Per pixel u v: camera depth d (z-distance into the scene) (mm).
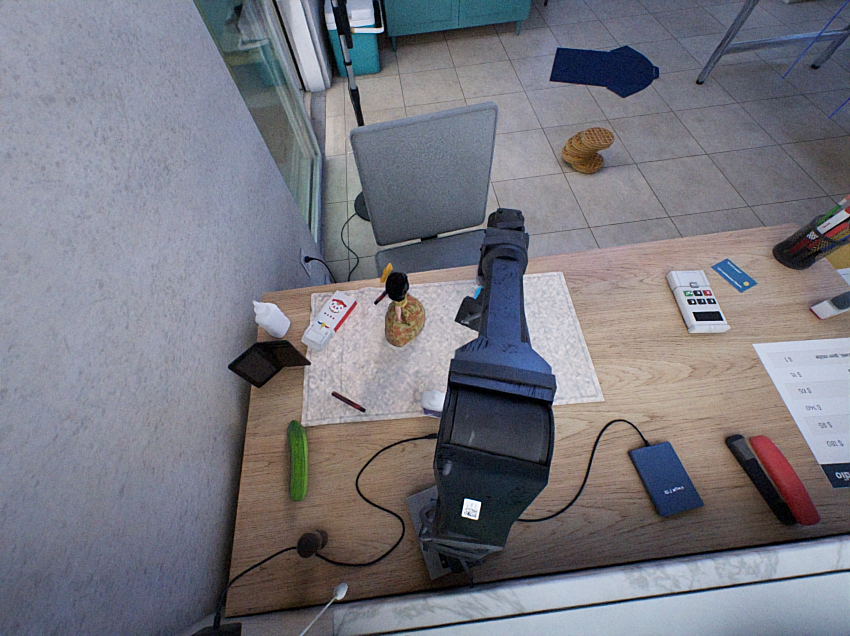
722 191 1874
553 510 578
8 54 380
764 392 648
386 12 2518
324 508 600
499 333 291
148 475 491
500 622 398
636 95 2324
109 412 444
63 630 359
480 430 233
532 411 239
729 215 1793
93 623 390
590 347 711
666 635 384
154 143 594
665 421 634
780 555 415
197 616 548
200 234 692
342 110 2442
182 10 734
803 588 396
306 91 2586
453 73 2584
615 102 2301
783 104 2189
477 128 920
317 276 1519
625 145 2095
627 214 1837
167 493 521
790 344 688
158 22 648
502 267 381
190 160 691
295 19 2170
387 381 697
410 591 538
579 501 582
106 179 486
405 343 704
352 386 697
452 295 785
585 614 397
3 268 349
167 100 644
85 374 419
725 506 567
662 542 549
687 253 806
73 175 437
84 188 450
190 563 548
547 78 2480
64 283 408
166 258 586
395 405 673
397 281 577
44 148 406
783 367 667
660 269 790
